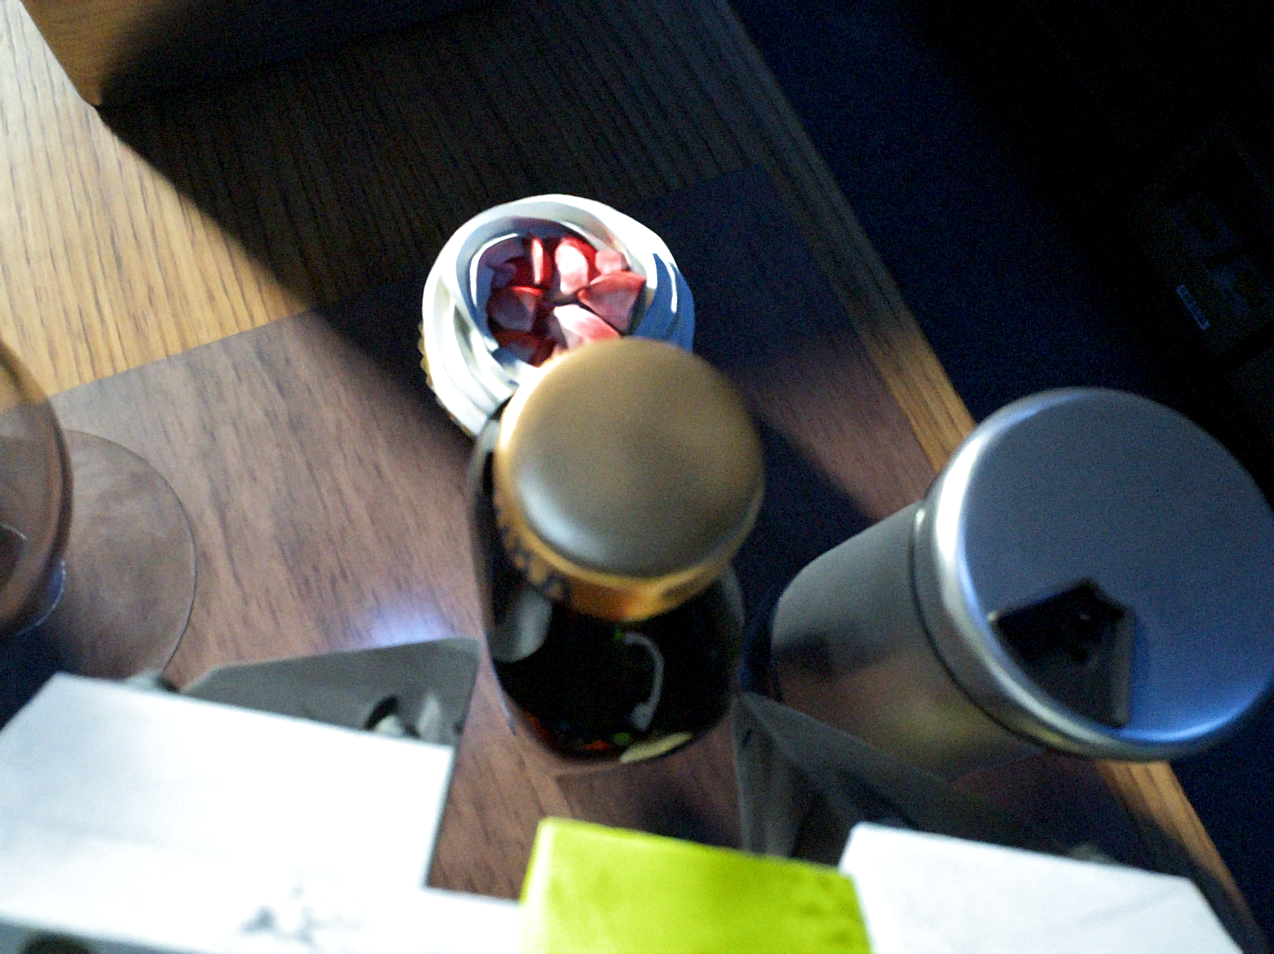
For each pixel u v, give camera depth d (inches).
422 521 9.80
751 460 4.43
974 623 5.04
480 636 9.49
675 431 4.43
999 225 63.36
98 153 10.83
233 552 9.50
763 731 6.06
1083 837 9.46
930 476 10.56
